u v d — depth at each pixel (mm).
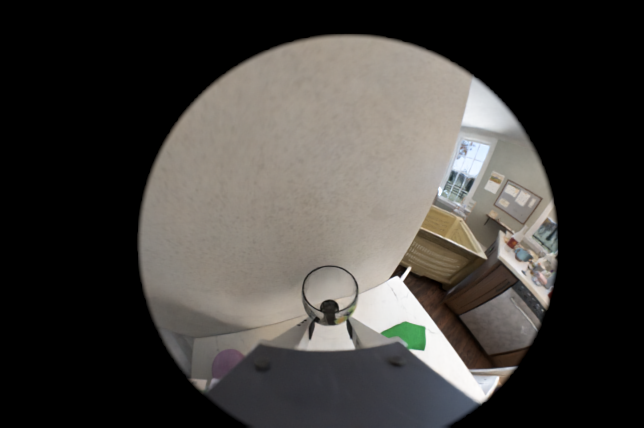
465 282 961
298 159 61
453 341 749
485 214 1794
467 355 601
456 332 814
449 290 1186
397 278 341
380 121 60
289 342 58
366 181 93
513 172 948
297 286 152
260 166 53
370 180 94
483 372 219
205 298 84
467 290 784
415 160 96
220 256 71
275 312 179
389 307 271
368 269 215
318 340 201
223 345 138
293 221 89
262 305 146
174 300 57
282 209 78
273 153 52
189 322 87
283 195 72
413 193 129
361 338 71
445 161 113
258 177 56
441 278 1173
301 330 80
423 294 1204
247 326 176
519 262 445
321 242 118
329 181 80
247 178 53
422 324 232
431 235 981
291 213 83
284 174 63
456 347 695
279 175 62
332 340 205
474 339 693
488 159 1317
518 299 352
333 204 95
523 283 334
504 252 525
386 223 145
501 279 498
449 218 1590
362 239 145
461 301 846
